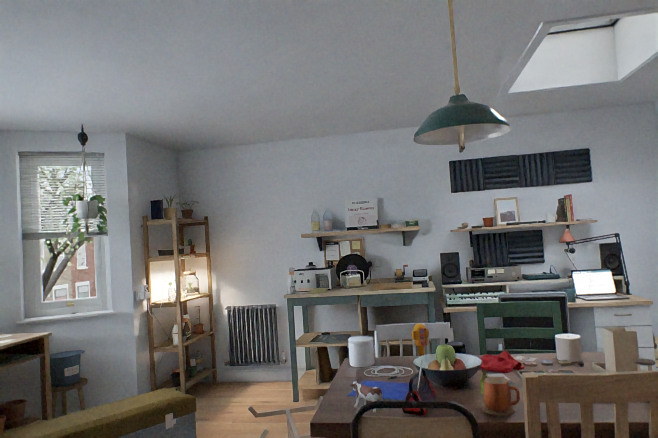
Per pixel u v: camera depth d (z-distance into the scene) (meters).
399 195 4.572
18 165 3.842
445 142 2.130
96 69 2.657
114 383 3.919
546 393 1.340
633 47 3.241
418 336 2.233
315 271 4.240
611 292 3.868
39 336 3.294
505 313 2.528
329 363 4.418
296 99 3.458
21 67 2.561
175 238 4.146
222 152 4.896
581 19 2.399
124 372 3.953
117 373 3.933
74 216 3.540
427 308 4.410
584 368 1.975
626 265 4.210
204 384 4.765
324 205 4.694
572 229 4.297
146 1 1.976
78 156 4.047
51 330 3.772
